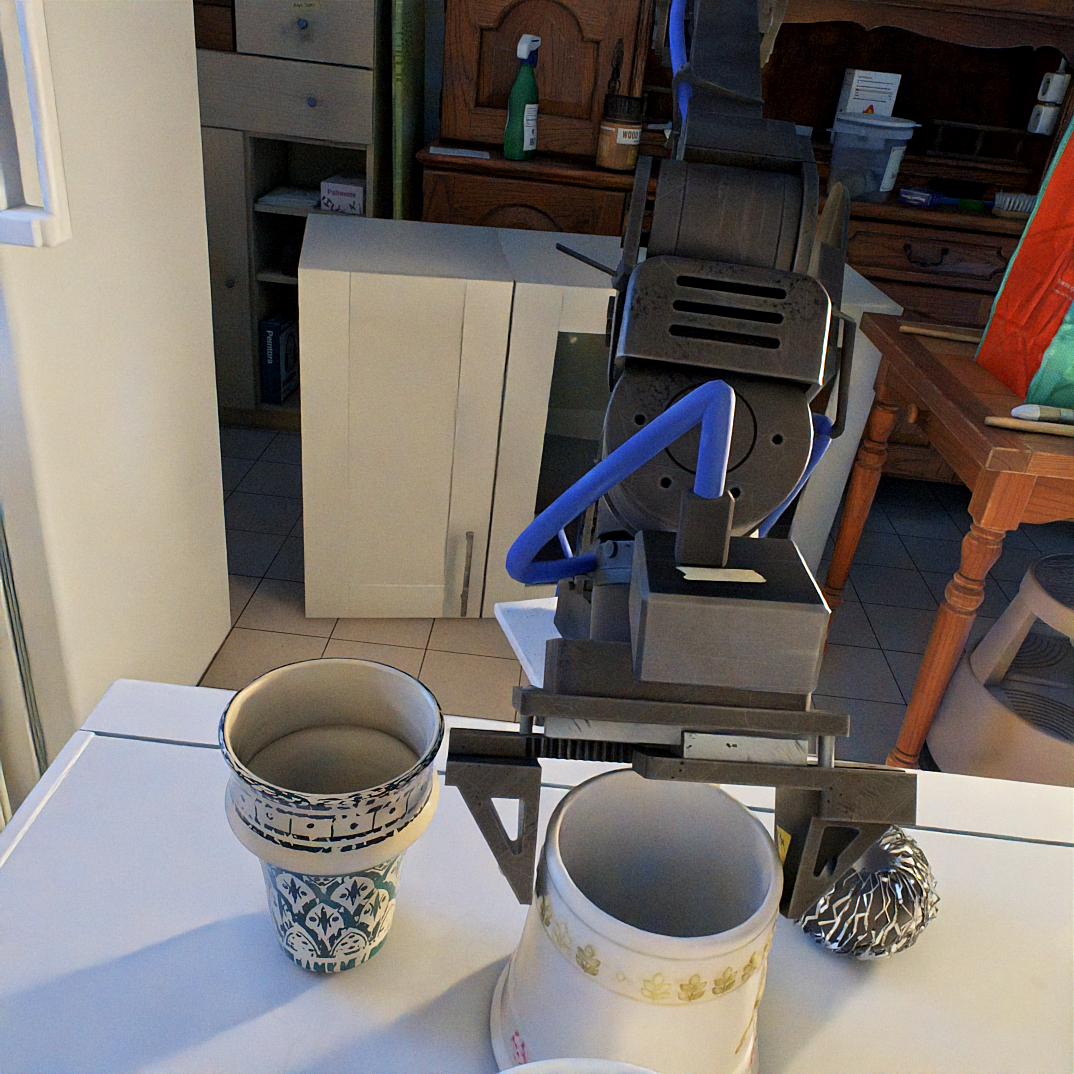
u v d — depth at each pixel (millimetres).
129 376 1351
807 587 224
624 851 380
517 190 2414
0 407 1106
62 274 1141
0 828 1362
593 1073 274
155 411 1453
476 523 2010
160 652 1584
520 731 361
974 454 1332
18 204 1035
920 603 2416
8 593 1233
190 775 471
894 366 1671
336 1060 353
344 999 375
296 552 2319
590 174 2372
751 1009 328
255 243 2668
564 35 2402
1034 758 1629
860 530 1994
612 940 298
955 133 2738
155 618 1546
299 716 382
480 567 2074
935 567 2594
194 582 1705
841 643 2216
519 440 1916
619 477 233
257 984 377
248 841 336
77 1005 362
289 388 2936
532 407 1880
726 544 229
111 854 424
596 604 335
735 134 365
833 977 407
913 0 2275
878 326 1778
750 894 347
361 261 1741
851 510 1975
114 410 1317
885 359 1841
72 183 1140
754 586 223
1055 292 1447
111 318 1278
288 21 2369
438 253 1831
